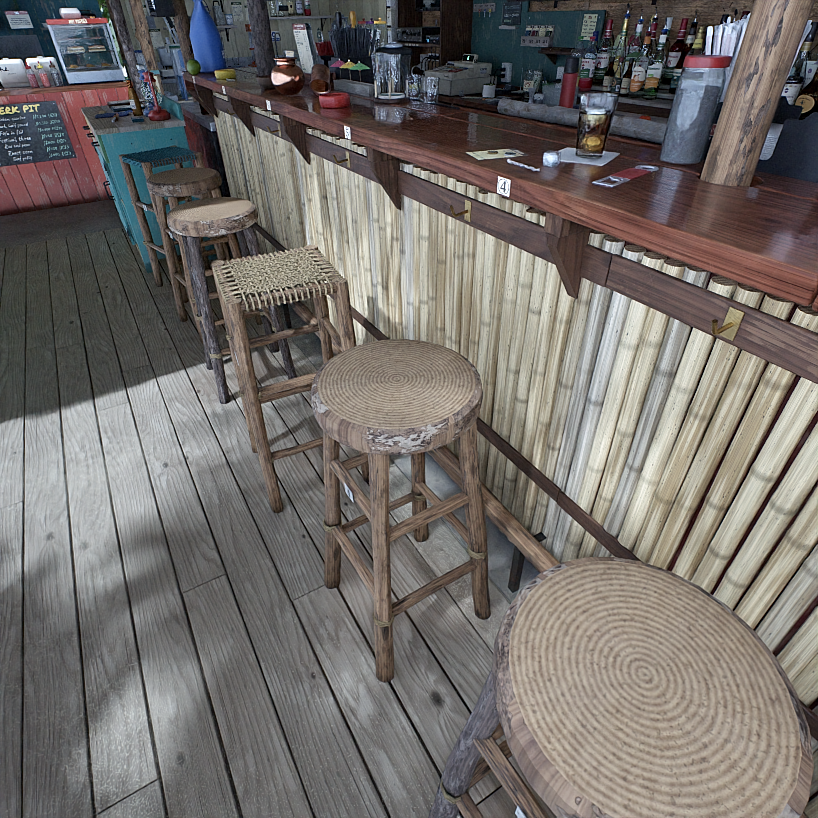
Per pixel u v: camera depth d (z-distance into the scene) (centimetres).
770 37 77.8
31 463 207.3
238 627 149.8
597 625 64.0
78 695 135.6
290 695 134.4
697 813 48.9
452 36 409.9
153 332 291.9
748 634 62.6
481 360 149.4
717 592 102.4
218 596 157.9
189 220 195.5
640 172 96.0
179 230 197.5
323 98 170.6
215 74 262.7
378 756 123.0
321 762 122.2
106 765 122.7
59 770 122.1
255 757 123.4
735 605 101.5
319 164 203.4
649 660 60.4
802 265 61.3
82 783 119.9
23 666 142.4
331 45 236.1
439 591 157.7
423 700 132.8
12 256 391.7
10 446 216.0
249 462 205.1
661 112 271.1
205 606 155.3
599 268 99.9
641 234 77.1
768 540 89.3
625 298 99.1
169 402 238.2
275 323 229.0
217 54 287.1
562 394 122.4
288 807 115.5
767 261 63.4
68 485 197.0
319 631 148.2
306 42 213.0
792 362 75.1
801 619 92.2
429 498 148.5
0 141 447.5
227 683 137.2
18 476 201.6
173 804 116.4
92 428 224.2
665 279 88.5
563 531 140.7
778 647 98.2
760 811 48.9
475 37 411.4
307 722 129.2
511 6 370.7
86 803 116.8
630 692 57.6
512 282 126.0
